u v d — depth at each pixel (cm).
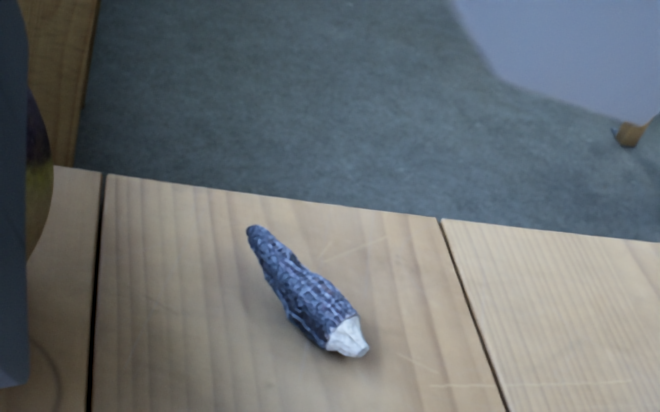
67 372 34.5
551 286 49.9
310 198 193.5
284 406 37.1
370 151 215.7
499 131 242.6
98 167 178.2
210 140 198.6
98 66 207.4
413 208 202.5
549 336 46.4
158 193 45.6
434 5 296.5
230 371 37.7
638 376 45.8
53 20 111.6
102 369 35.3
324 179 200.7
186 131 198.4
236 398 36.6
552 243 53.3
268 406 36.8
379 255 47.5
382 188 205.0
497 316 46.4
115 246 41.4
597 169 242.1
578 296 49.9
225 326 39.7
